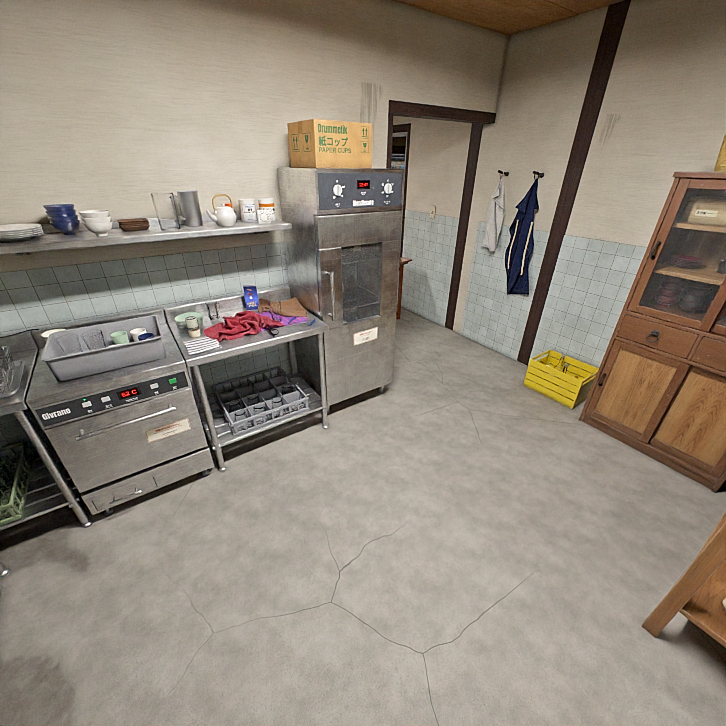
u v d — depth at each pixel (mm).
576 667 1316
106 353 1569
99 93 1586
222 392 2481
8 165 1523
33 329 1774
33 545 1713
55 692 1240
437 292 4008
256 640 1381
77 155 1629
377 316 2433
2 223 1585
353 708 1211
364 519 1856
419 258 4101
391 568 1632
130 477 1798
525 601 1514
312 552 1696
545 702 1230
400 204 2139
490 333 3547
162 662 1318
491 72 2708
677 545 1745
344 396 2560
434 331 3957
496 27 2501
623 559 1680
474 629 1421
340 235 2000
